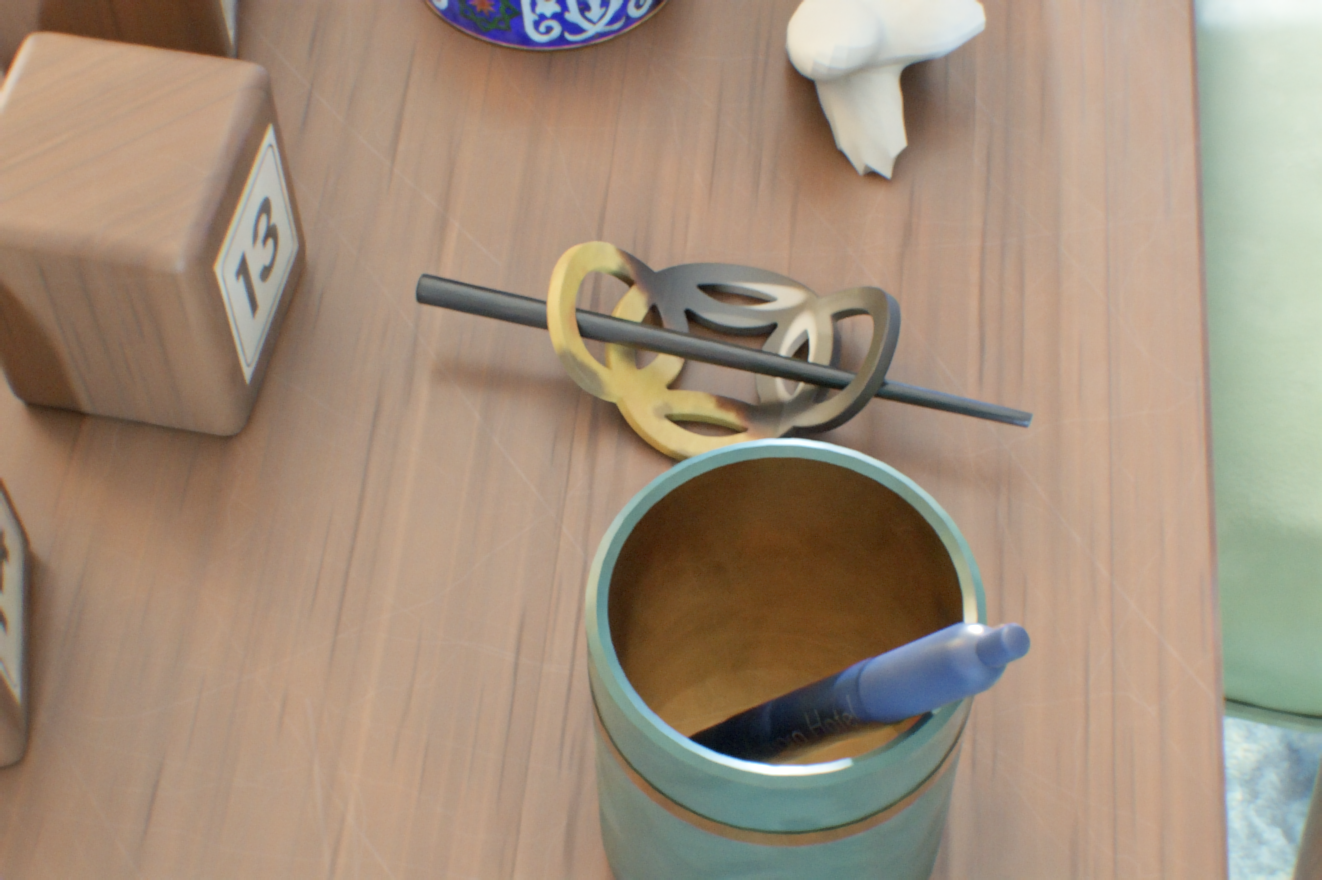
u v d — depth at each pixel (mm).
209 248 517
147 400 557
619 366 565
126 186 518
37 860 508
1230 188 910
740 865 443
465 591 544
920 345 581
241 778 518
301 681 531
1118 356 578
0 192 518
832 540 472
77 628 540
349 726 525
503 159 615
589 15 627
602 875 505
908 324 585
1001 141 617
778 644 514
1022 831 510
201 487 560
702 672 518
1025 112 622
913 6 605
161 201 516
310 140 620
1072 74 629
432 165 614
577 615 540
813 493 460
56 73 537
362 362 580
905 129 619
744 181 610
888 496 449
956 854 507
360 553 550
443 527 553
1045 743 521
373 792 516
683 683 517
